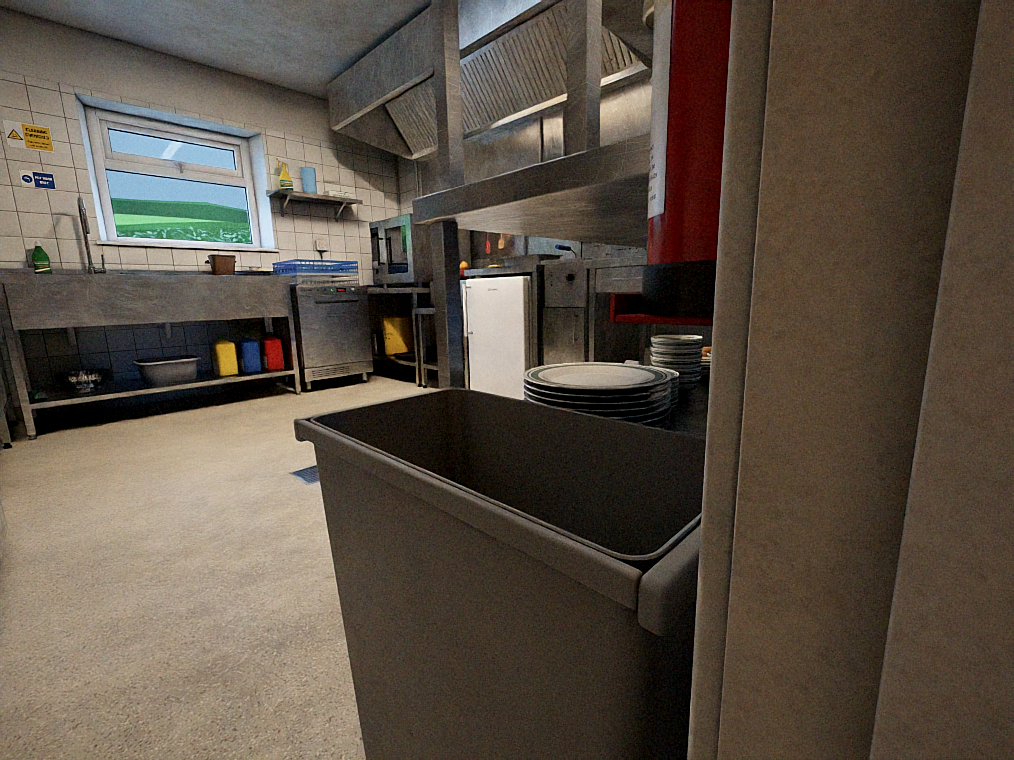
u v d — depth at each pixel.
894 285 0.114
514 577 0.314
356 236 4.330
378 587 0.482
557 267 2.588
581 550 0.257
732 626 0.157
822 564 0.135
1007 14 0.088
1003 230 0.092
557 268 2.589
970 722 0.107
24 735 0.795
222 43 3.082
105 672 0.926
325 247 4.099
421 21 2.703
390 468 0.396
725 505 0.161
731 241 0.147
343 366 3.724
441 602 0.393
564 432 0.560
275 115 3.730
